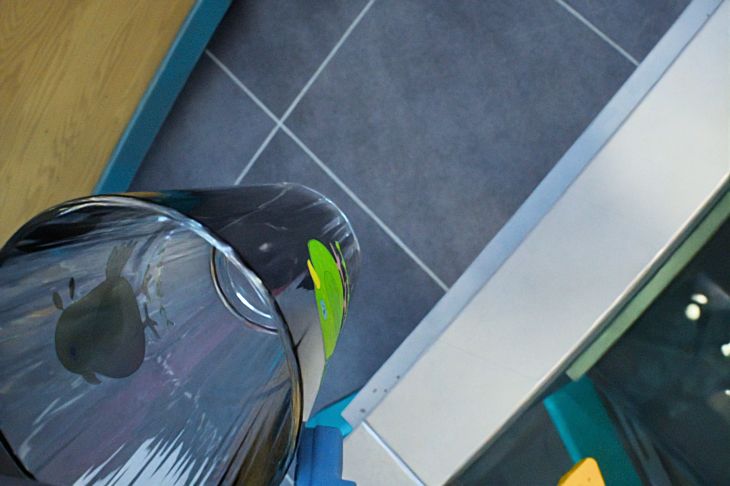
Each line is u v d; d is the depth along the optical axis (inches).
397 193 60.58
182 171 68.93
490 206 57.60
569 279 17.72
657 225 16.89
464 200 58.41
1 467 80.58
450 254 58.92
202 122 67.99
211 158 67.62
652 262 16.96
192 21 58.99
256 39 65.63
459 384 18.83
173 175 69.36
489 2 57.31
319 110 63.23
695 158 16.52
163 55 59.59
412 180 60.07
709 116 16.36
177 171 69.17
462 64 58.28
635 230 17.09
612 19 53.63
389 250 60.92
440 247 59.23
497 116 57.26
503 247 20.07
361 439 19.92
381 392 21.51
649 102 16.90
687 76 16.54
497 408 18.45
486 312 18.54
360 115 61.76
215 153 67.44
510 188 56.97
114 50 55.36
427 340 20.95
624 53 53.41
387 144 60.86
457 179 58.61
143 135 62.86
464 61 58.21
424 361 19.19
